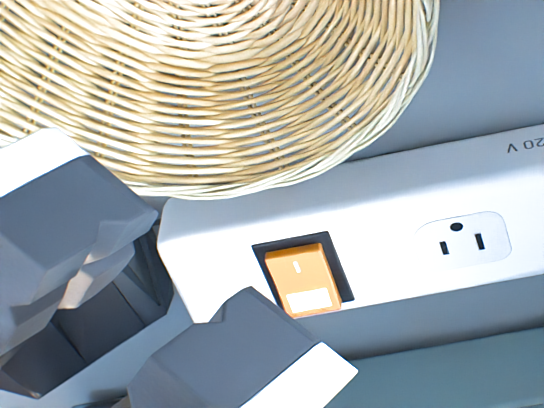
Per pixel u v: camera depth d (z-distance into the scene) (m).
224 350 0.121
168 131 0.433
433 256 0.463
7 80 0.413
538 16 0.444
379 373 0.523
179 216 0.470
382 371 0.524
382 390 0.514
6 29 0.416
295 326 0.128
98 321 0.502
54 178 0.127
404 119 0.470
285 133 0.430
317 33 0.434
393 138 0.475
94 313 0.500
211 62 0.447
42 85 0.419
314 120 0.427
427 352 0.528
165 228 0.467
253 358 0.122
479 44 0.451
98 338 0.508
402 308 0.530
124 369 0.548
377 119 0.409
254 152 0.430
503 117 0.471
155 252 0.497
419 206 0.450
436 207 0.450
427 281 0.472
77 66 0.429
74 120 0.422
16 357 0.504
